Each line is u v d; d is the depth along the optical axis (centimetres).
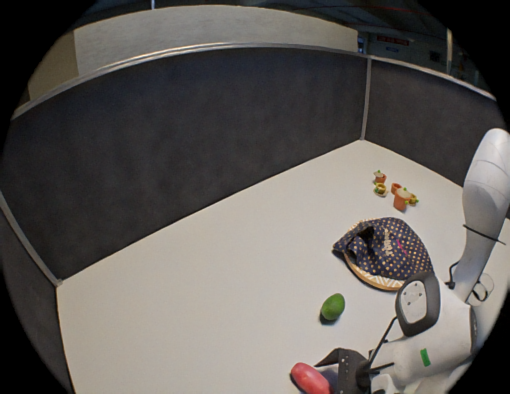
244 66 71.6
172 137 69.5
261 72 77.4
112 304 55.9
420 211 83.1
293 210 87.7
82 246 63.1
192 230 81.2
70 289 58.1
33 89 151.1
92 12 313.5
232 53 66.4
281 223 82.3
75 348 41.8
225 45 61.1
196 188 85.1
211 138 79.4
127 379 38.5
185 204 85.1
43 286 49.3
